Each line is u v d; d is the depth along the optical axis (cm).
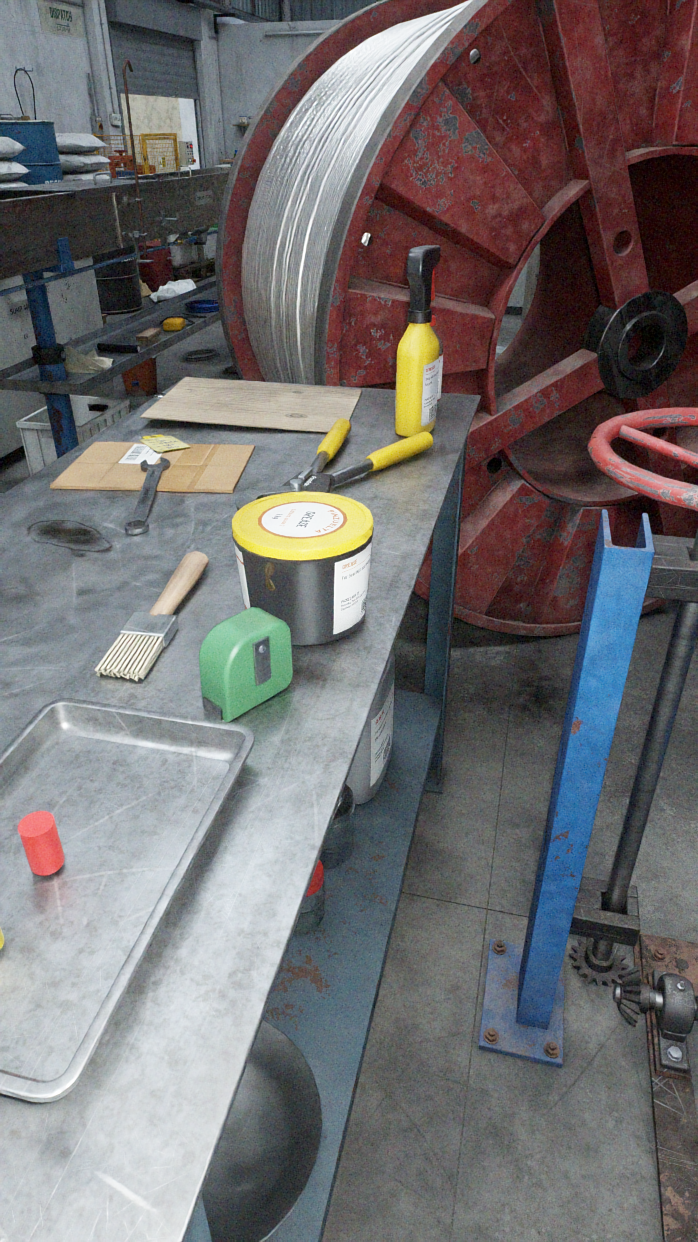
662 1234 104.1
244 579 69.3
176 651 69.8
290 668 64.2
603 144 160.4
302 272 192.6
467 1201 107.5
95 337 344.1
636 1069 122.4
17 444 345.0
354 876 127.0
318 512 70.9
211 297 429.0
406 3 228.3
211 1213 86.7
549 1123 115.8
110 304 622.6
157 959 43.8
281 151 223.7
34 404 353.2
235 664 59.2
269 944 44.6
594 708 92.8
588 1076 121.6
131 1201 33.9
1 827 51.8
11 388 278.0
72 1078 35.9
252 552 66.2
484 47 149.8
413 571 82.2
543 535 214.2
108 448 113.1
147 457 109.9
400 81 172.6
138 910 46.3
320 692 64.6
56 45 836.6
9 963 43.4
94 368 297.9
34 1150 35.7
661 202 212.0
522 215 162.5
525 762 181.8
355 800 139.4
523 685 207.0
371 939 117.1
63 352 283.4
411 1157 112.1
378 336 165.2
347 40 228.0
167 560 84.6
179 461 108.5
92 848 50.3
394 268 165.0
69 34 854.8
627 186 166.5
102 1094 37.7
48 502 97.9
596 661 89.5
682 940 141.8
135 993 42.1
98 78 904.6
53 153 596.9
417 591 200.8
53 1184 34.5
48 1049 39.3
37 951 44.0
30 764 56.6
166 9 1006.7
